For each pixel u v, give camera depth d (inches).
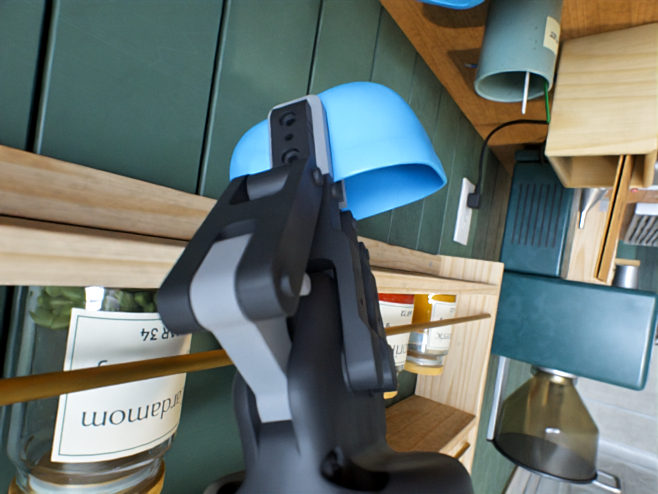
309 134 5.31
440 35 18.35
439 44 19.08
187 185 10.28
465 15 16.67
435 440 19.03
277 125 5.46
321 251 4.58
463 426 21.36
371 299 5.29
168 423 7.14
